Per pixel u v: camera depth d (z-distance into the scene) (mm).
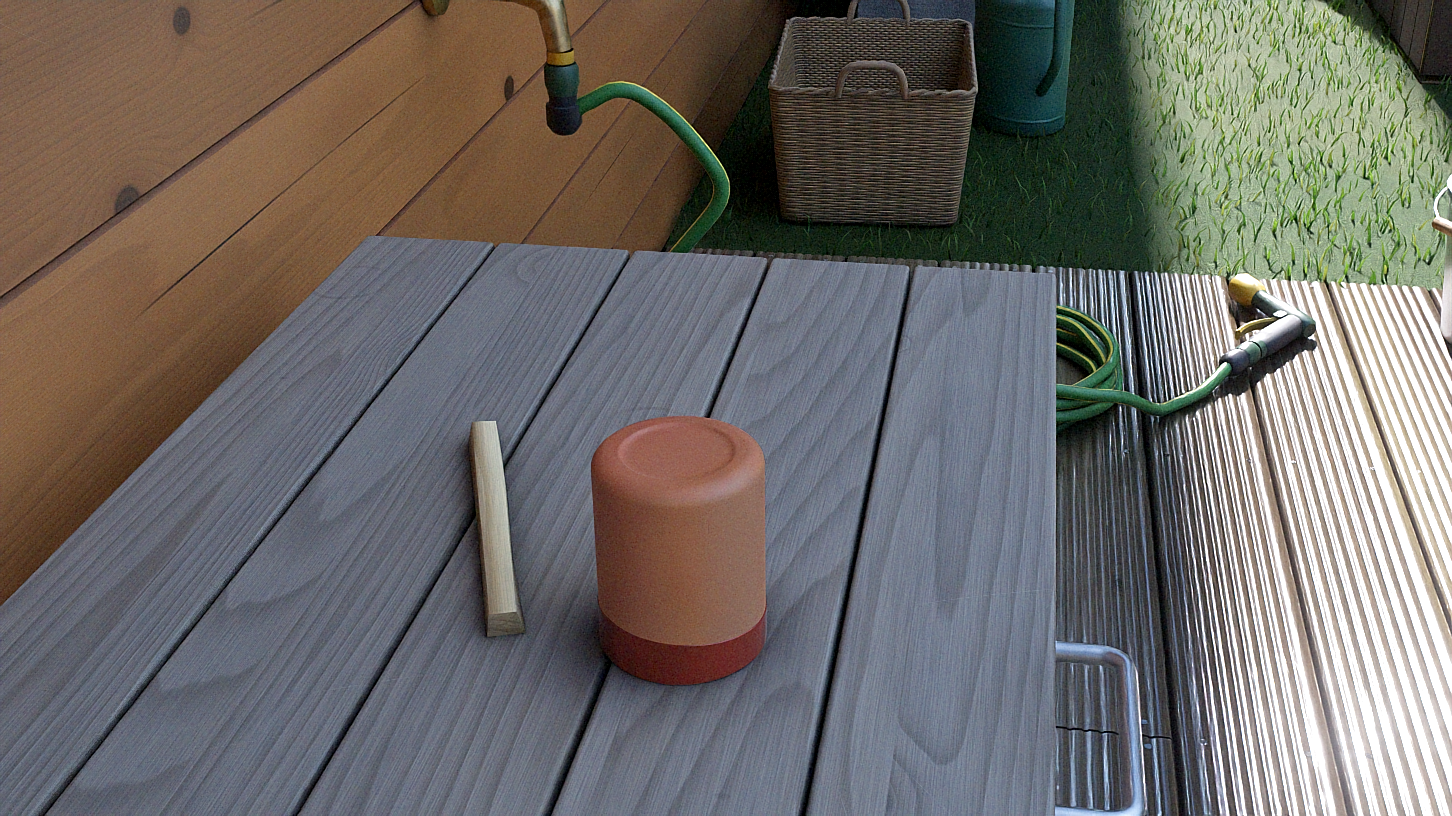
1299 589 1838
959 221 2823
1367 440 2122
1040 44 3129
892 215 2795
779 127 2732
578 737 740
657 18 2568
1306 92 3422
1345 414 2187
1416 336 2395
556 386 1039
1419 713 1627
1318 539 1915
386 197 1507
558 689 764
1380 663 1703
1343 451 2098
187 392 1163
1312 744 1589
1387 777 1544
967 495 915
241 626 811
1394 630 1751
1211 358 2337
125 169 1060
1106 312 2485
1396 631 1750
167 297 1125
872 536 878
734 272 1198
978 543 871
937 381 1040
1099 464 2073
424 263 1220
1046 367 1056
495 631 800
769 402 1016
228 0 1181
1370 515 1957
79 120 1004
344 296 1167
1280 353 2352
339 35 1378
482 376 1052
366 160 1454
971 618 810
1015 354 1073
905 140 2720
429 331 1115
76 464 1028
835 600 826
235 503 915
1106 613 1785
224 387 1042
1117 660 791
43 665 784
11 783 709
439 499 917
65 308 1004
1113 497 2001
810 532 882
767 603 824
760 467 746
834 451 961
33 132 958
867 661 780
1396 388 2248
